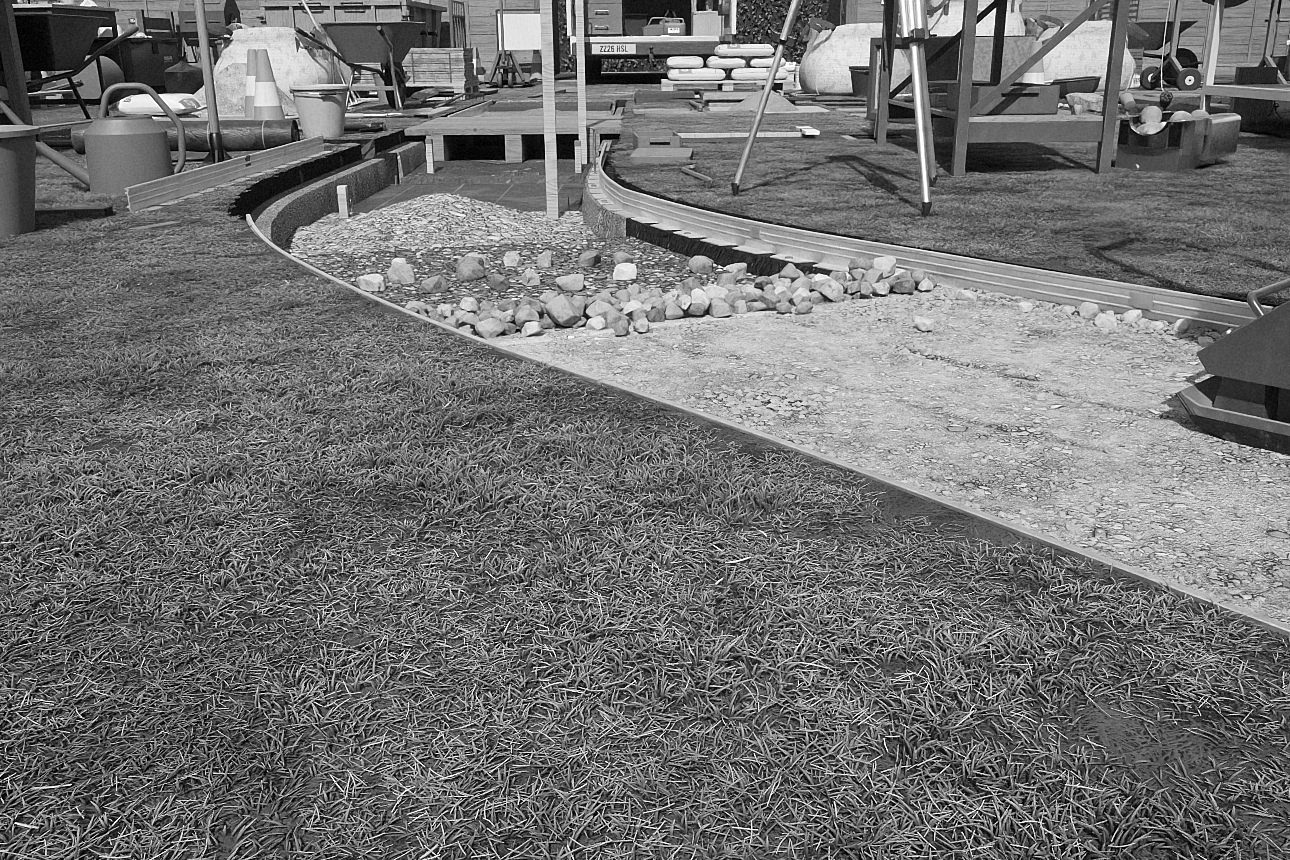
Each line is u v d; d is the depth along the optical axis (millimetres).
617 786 733
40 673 886
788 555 1069
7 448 1388
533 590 1013
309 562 1062
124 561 1068
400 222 3897
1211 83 6054
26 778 758
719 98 8686
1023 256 2556
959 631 923
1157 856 675
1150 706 827
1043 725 799
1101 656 888
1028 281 2415
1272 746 779
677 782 747
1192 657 892
